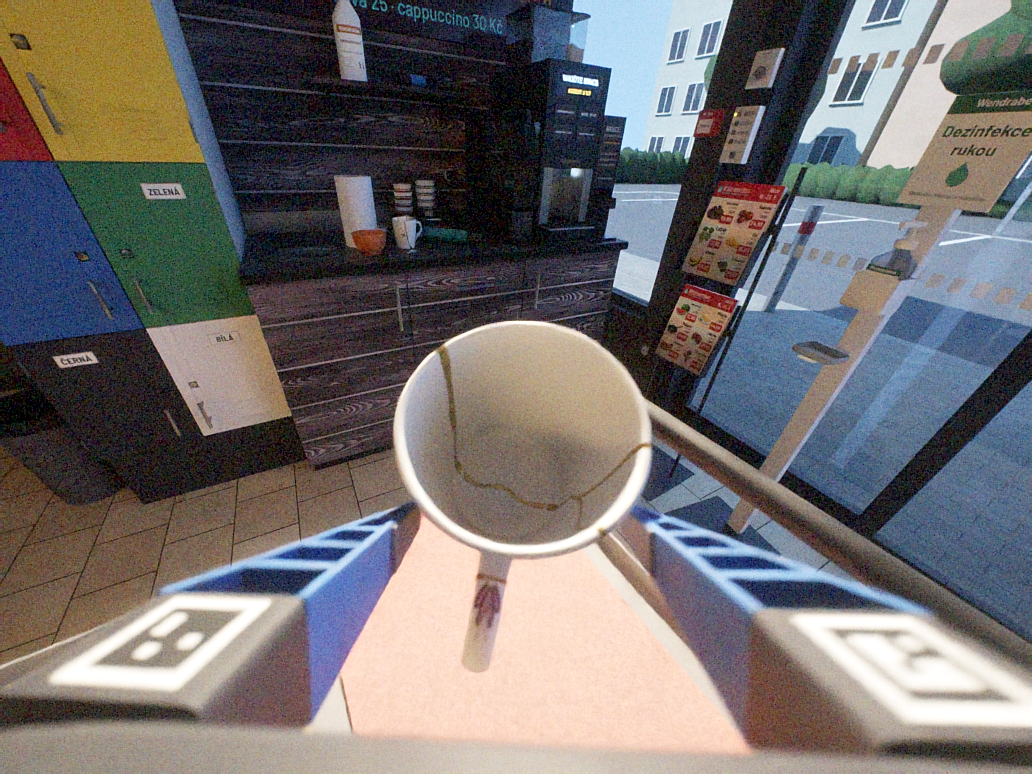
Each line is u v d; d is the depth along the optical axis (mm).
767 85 1207
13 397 1308
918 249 829
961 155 745
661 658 295
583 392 162
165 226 1019
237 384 1323
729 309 1235
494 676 280
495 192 1530
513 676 281
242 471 1556
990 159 711
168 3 1028
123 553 1264
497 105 1574
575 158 1460
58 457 1289
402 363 1465
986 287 1006
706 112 1378
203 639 54
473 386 175
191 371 1233
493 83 1562
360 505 1474
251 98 1296
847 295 908
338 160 1505
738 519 1396
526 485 210
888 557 233
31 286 956
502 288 1503
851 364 984
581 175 1532
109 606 1119
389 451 1741
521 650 296
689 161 1517
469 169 1686
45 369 1053
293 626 61
